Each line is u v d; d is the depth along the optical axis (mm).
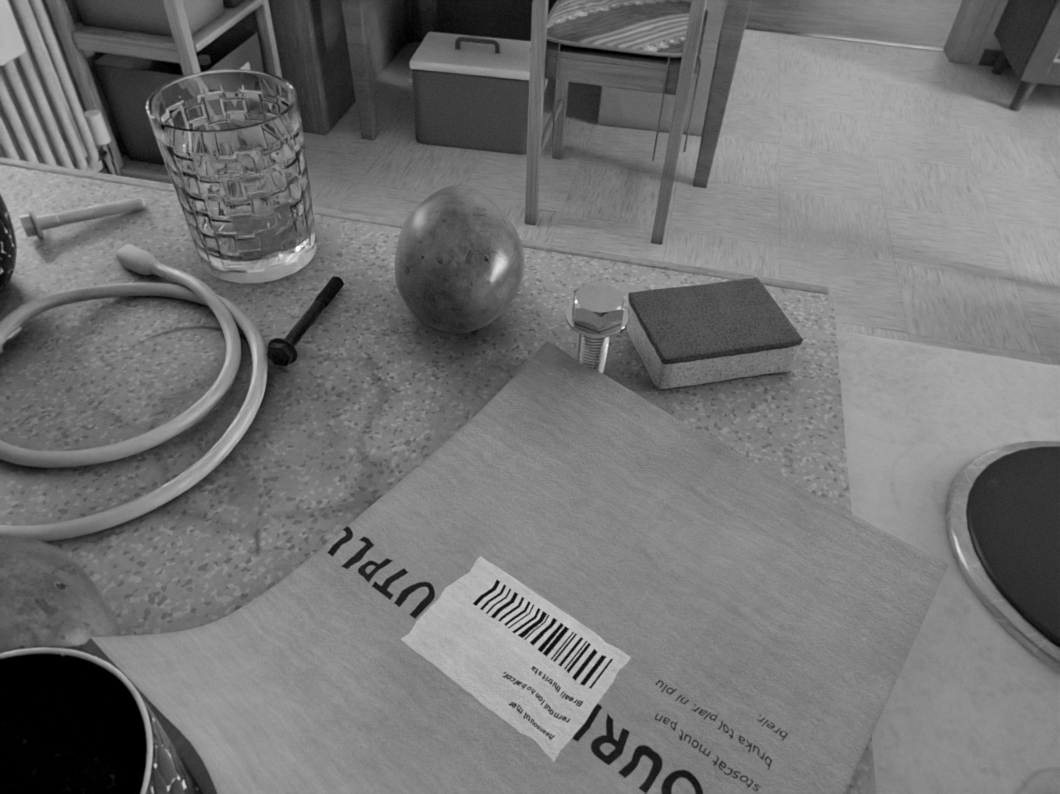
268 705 278
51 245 497
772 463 391
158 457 379
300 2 2226
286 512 359
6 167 561
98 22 1959
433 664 304
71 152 1911
